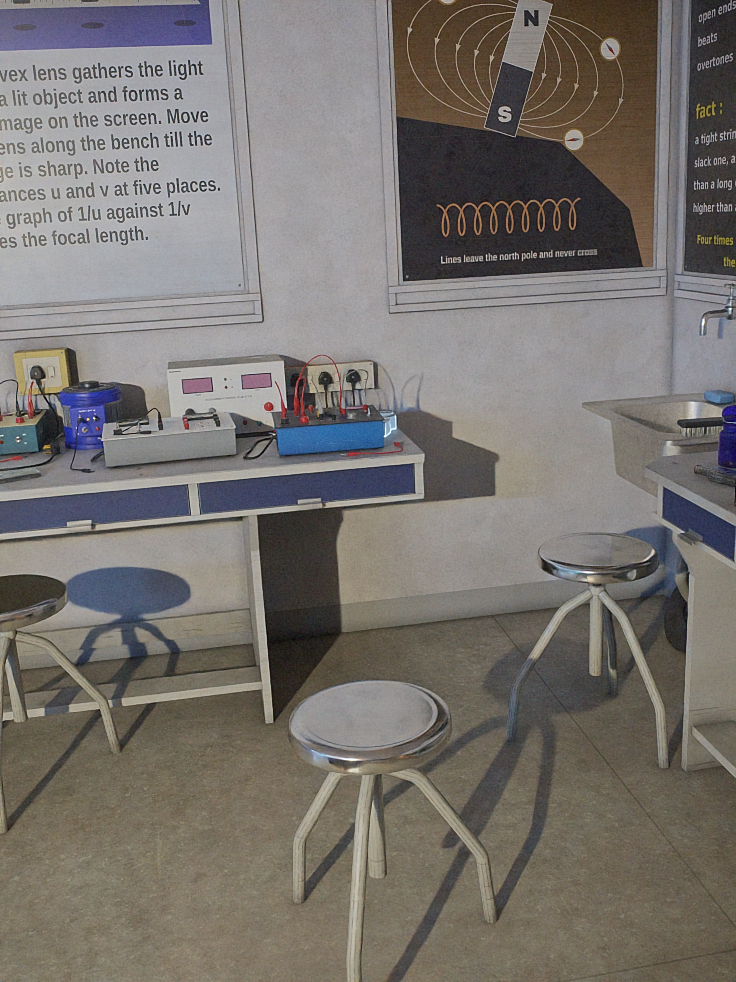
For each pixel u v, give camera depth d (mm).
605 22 2904
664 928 1851
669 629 3072
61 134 2726
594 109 2963
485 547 3268
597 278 3089
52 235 2788
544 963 1782
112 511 2422
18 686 2394
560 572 2344
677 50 2965
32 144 2719
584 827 2168
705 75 2828
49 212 2771
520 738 2548
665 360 3212
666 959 1774
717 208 2836
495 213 2991
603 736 2536
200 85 2756
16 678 2388
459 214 2972
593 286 3101
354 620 3252
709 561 2225
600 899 1939
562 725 2601
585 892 1962
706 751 2355
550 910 1917
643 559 2339
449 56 2852
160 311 2892
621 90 2962
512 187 2980
